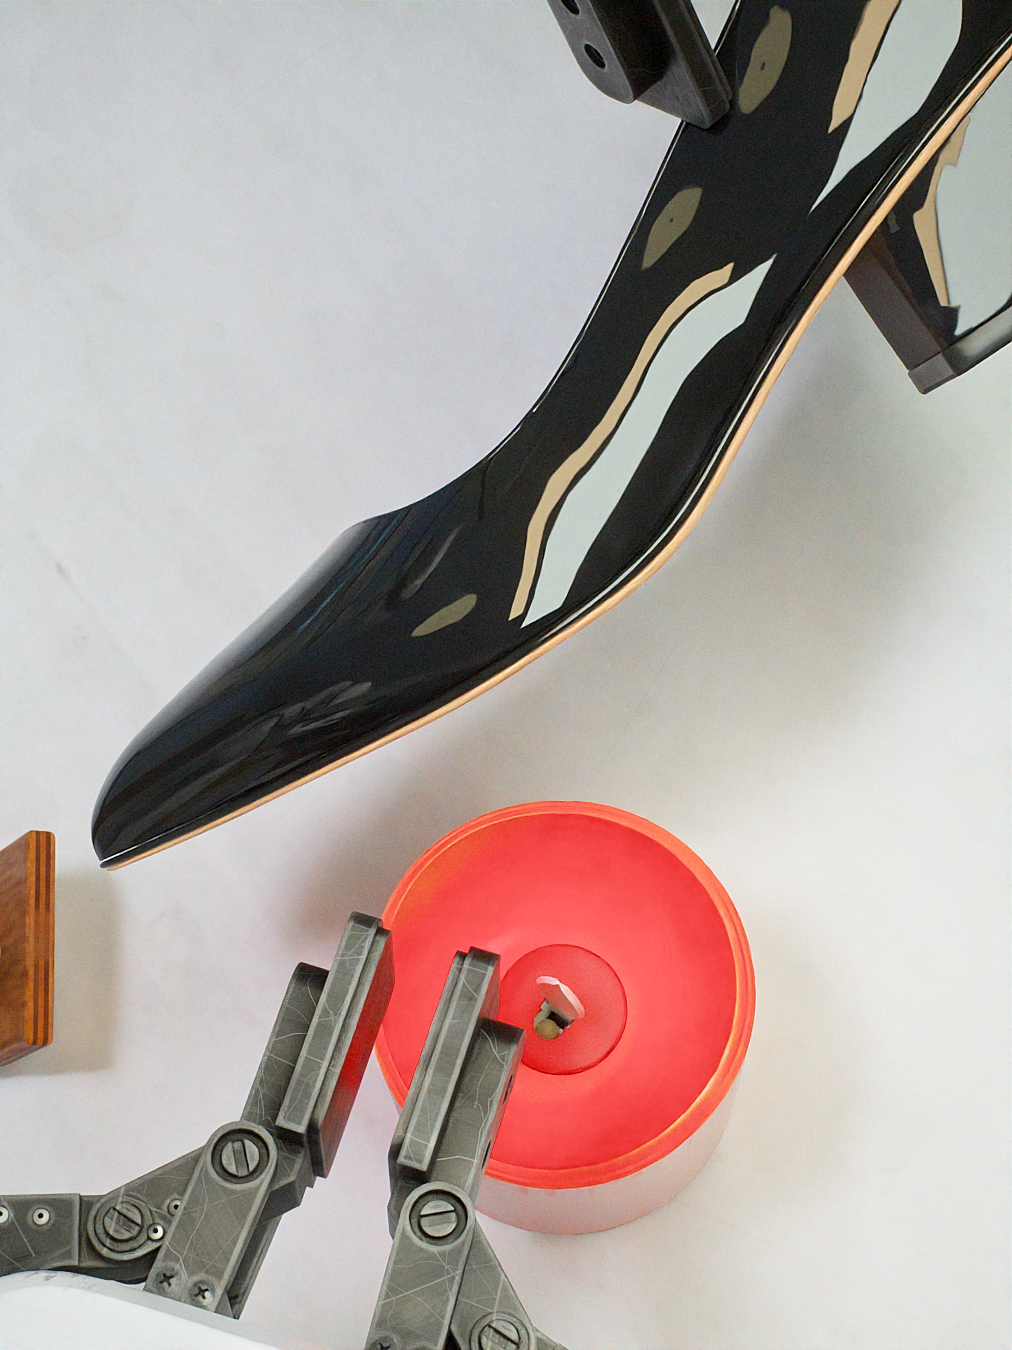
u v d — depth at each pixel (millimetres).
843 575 745
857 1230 709
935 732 736
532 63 779
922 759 734
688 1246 710
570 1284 709
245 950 729
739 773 735
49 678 746
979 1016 720
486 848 644
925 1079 717
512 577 587
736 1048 624
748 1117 716
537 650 588
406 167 773
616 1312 707
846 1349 703
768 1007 722
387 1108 719
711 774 735
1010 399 754
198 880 733
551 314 763
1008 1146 713
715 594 745
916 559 746
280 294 766
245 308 766
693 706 739
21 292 769
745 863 730
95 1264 541
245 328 765
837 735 736
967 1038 719
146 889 733
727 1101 644
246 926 730
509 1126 645
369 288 766
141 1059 724
